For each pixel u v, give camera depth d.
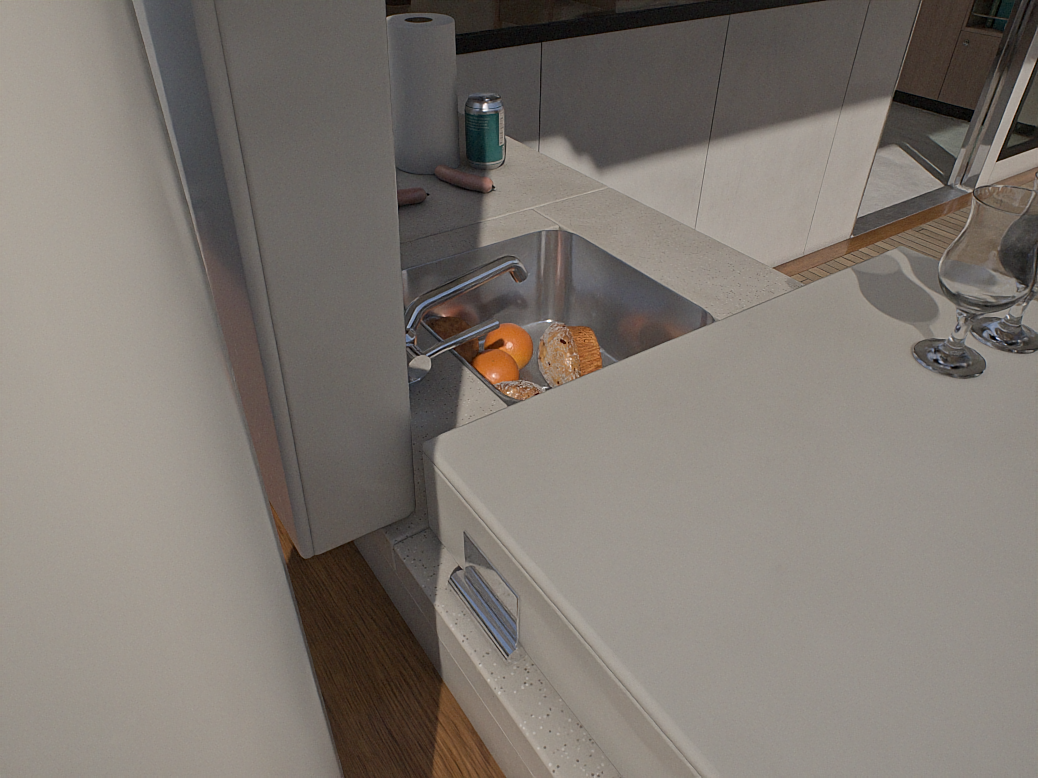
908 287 0.739
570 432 0.556
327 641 0.640
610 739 0.437
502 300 1.096
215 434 0.156
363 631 0.648
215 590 0.169
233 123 0.375
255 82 0.371
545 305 1.145
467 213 1.121
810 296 0.723
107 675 0.161
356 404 0.512
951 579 0.448
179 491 0.151
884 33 2.573
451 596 0.557
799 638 0.415
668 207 2.398
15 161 0.106
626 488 0.509
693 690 0.389
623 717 0.412
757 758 0.360
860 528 0.481
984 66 4.191
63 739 0.163
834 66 2.511
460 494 0.513
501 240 1.047
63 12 0.104
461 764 0.556
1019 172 3.750
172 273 0.135
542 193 1.185
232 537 0.168
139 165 0.123
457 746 0.567
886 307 0.707
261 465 0.586
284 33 0.367
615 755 0.439
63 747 0.164
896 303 0.714
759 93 2.369
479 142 1.230
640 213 1.125
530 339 1.030
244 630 0.182
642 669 0.399
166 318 0.135
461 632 0.532
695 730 0.372
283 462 0.506
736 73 2.266
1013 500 0.502
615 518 0.487
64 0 0.104
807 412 0.578
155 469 0.144
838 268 2.914
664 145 2.248
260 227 0.410
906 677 0.396
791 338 0.663
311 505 0.536
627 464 0.529
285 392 0.476
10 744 0.156
